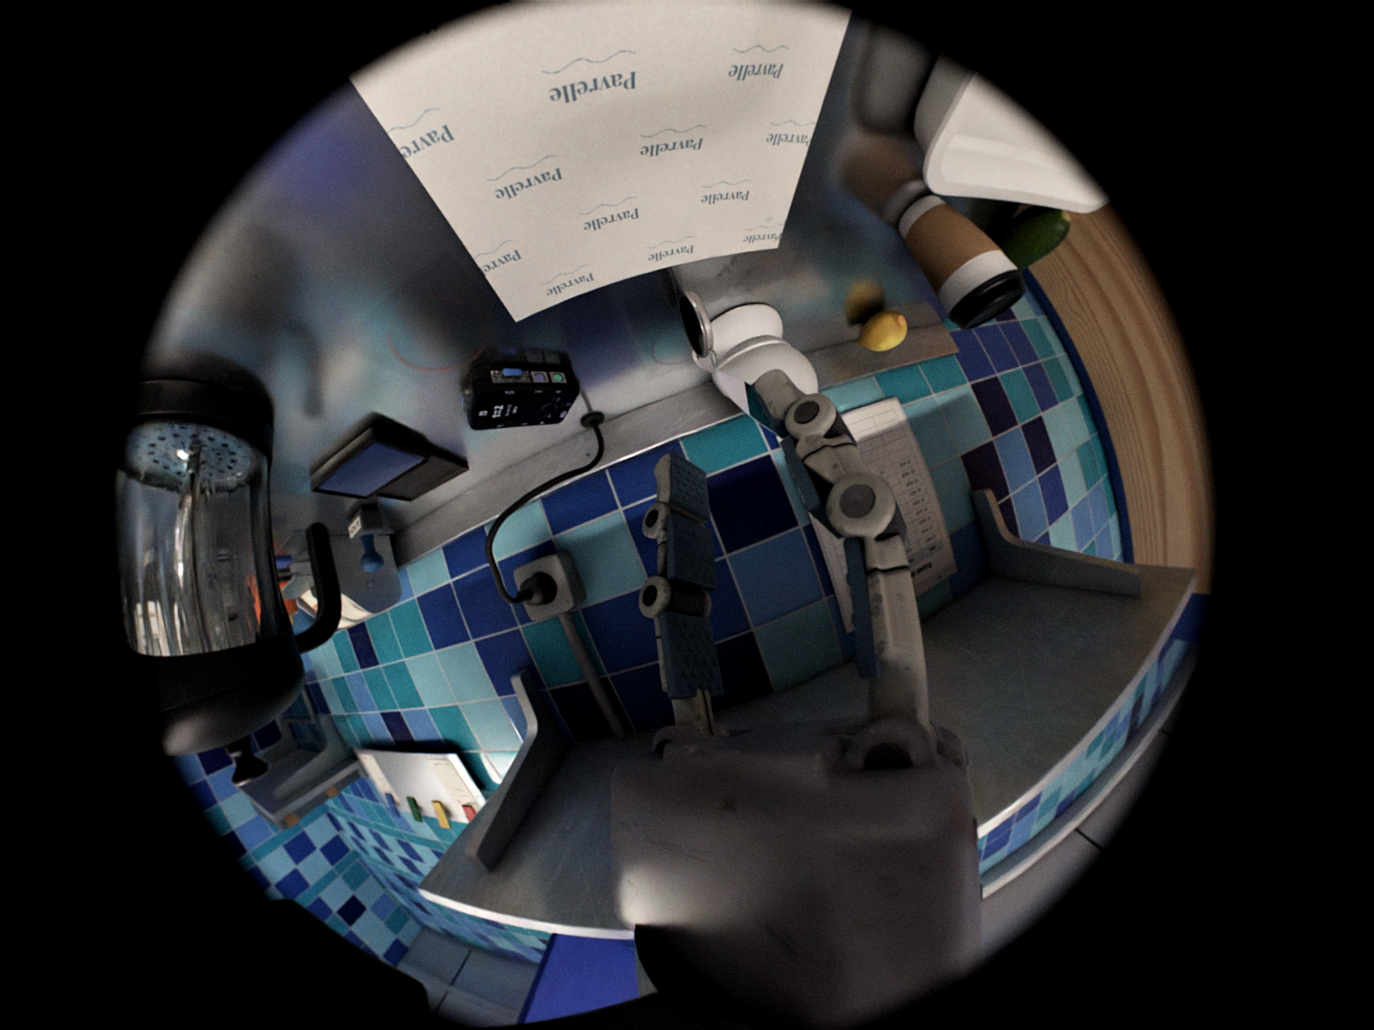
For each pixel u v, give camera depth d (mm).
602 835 192
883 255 170
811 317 260
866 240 152
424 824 412
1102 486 281
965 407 332
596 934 97
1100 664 93
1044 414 308
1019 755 97
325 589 145
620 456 361
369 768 402
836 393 356
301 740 478
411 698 411
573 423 334
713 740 56
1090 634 120
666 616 88
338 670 440
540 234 104
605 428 364
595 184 86
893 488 340
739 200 112
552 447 370
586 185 85
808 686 332
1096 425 283
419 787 385
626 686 372
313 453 148
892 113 51
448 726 401
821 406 67
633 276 157
